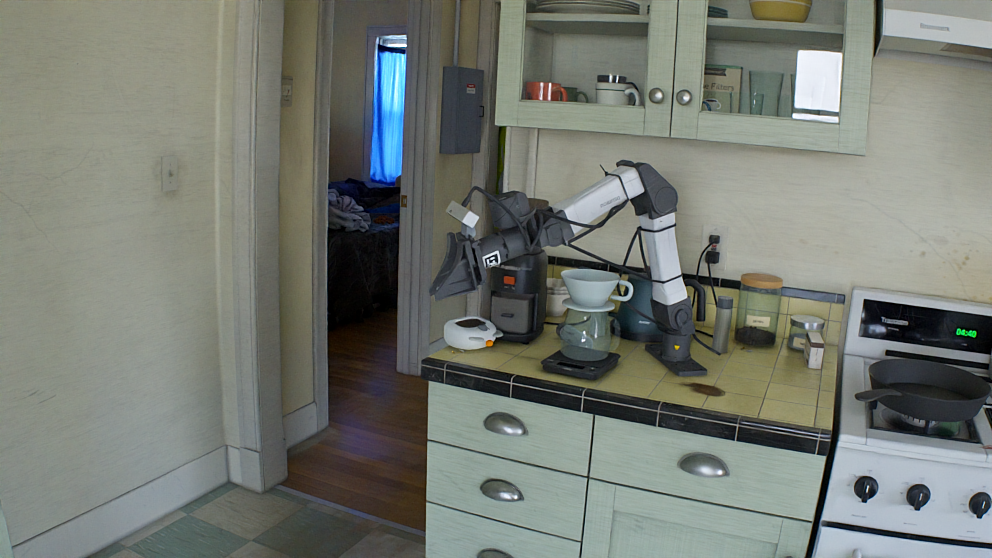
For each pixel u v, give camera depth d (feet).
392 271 17.555
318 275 10.801
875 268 6.075
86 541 7.329
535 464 5.344
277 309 9.183
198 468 8.935
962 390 4.741
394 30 22.125
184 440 8.757
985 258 5.671
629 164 5.265
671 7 5.351
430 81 12.927
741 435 4.602
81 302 7.193
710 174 6.527
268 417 9.238
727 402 4.891
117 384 7.734
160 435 8.386
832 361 5.817
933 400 4.243
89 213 7.163
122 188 7.520
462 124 13.594
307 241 10.554
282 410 9.506
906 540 4.301
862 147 4.975
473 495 5.596
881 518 4.399
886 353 5.840
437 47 12.954
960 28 4.230
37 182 6.525
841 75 4.965
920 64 5.656
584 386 5.095
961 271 5.774
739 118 5.292
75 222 7.014
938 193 5.765
